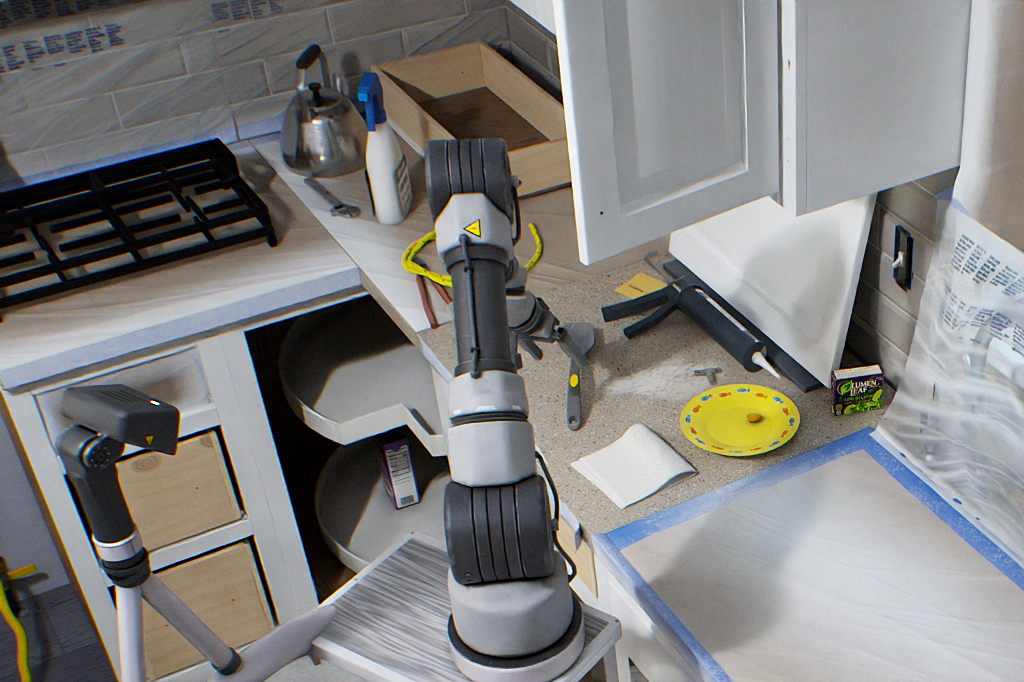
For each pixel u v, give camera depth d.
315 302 2.945
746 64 1.996
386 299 2.847
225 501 3.064
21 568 3.457
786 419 2.582
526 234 3.036
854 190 2.194
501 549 1.875
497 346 1.915
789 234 2.655
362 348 3.425
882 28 2.066
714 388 2.633
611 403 2.625
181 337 2.792
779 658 2.174
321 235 3.006
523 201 3.134
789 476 2.481
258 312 2.854
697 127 1.995
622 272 2.945
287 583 3.257
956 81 2.197
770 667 2.159
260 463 3.063
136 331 2.736
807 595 2.279
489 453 1.877
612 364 2.713
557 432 2.559
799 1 1.964
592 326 2.801
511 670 1.967
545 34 3.353
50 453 2.795
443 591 2.126
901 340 2.611
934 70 2.161
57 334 2.720
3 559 3.492
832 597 2.278
